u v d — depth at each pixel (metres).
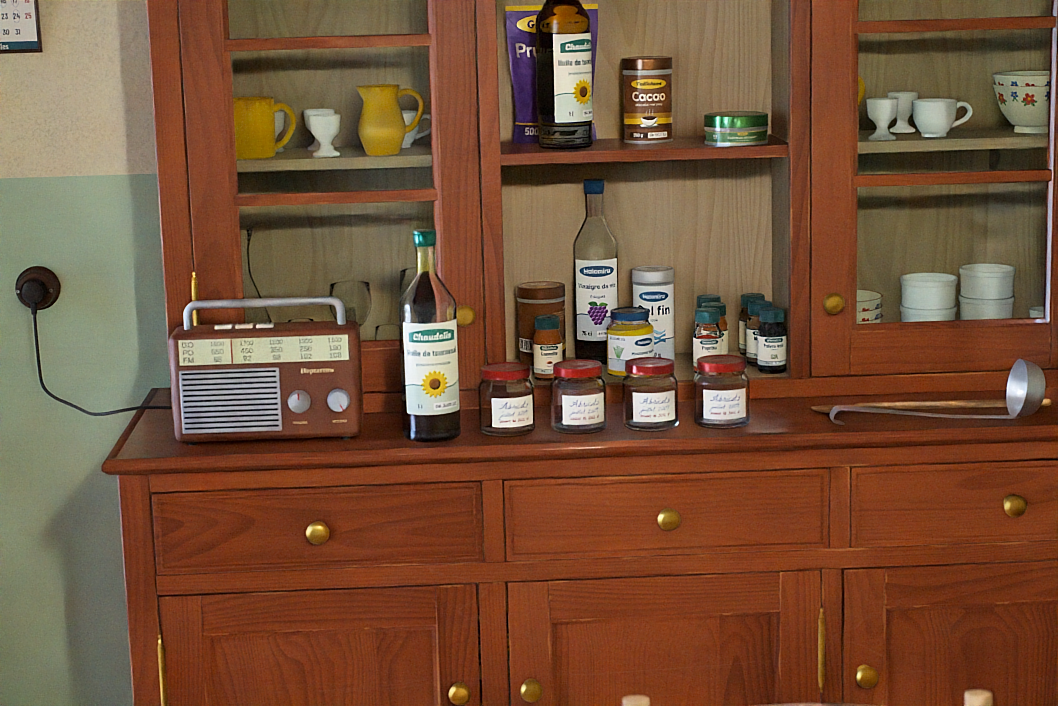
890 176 3.022
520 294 3.190
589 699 2.928
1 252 3.236
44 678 3.381
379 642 2.899
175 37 2.928
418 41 2.948
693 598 2.904
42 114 3.196
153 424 3.015
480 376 3.050
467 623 2.895
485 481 2.854
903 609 2.926
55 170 3.214
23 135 3.201
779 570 2.911
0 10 3.154
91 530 3.334
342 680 2.904
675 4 3.180
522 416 2.873
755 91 3.213
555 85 3.028
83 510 3.327
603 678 2.923
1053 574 2.923
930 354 3.077
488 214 3.002
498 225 3.006
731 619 2.919
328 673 2.901
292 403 2.848
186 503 2.840
